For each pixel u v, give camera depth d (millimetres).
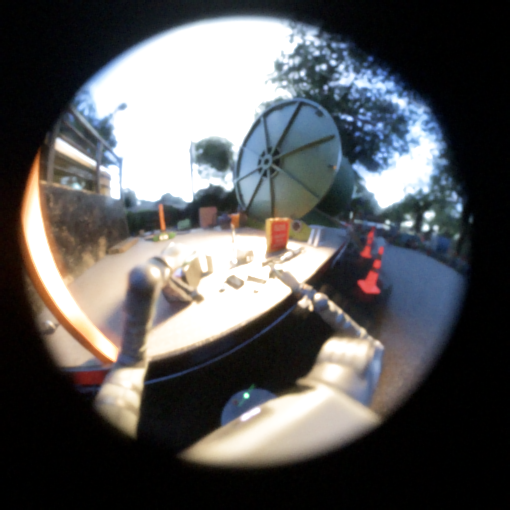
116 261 699
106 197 813
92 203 558
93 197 562
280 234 988
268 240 961
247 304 432
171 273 193
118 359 77
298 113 891
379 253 1249
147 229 5393
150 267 137
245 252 804
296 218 1393
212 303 431
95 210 621
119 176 1098
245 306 421
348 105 1550
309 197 1225
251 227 2254
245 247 826
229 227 2143
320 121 743
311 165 1074
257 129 1588
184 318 337
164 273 172
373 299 1121
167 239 1485
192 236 1664
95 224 633
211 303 430
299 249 972
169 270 189
